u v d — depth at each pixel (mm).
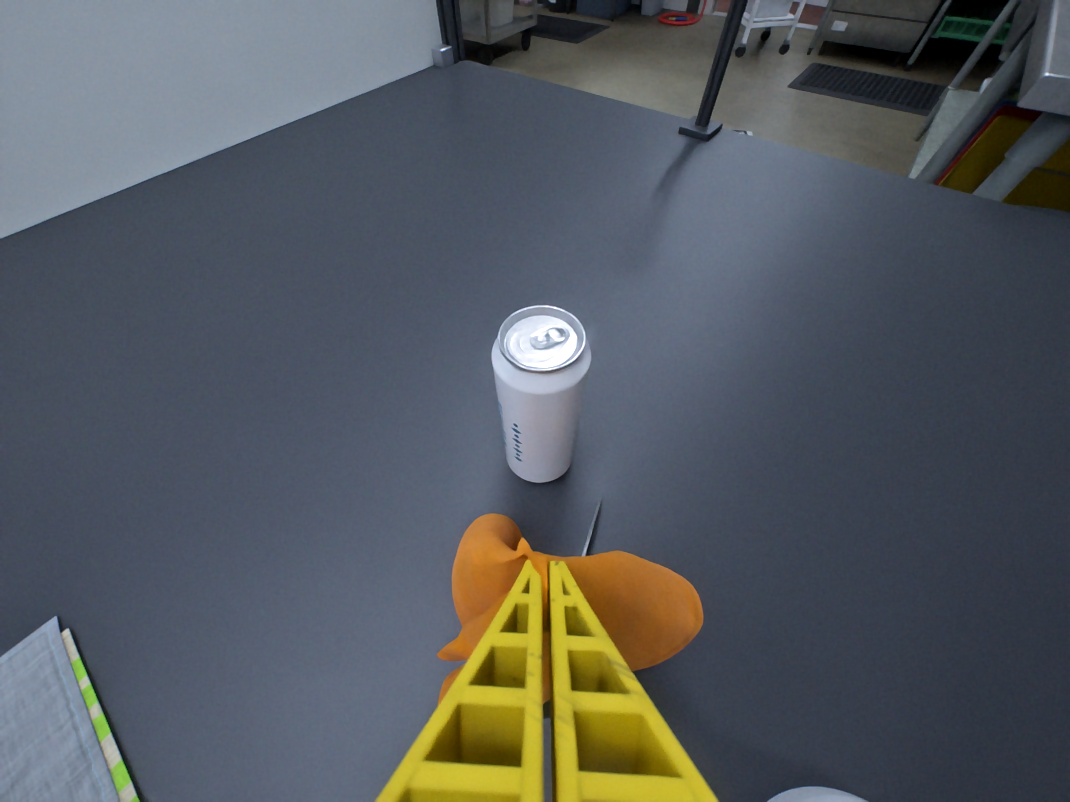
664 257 550
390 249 579
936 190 624
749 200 624
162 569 334
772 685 278
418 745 57
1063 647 285
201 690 286
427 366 452
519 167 705
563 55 3304
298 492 370
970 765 252
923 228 570
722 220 596
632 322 481
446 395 428
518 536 296
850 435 386
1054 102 564
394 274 546
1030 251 534
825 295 498
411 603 314
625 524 344
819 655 287
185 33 664
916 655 285
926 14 2657
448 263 557
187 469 387
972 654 285
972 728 262
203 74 705
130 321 509
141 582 329
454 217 622
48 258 592
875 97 2625
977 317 469
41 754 265
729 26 637
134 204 673
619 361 447
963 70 2026
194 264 573
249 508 363
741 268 532
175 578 330
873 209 600
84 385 451
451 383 437
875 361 437
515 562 110
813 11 3801
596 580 132
